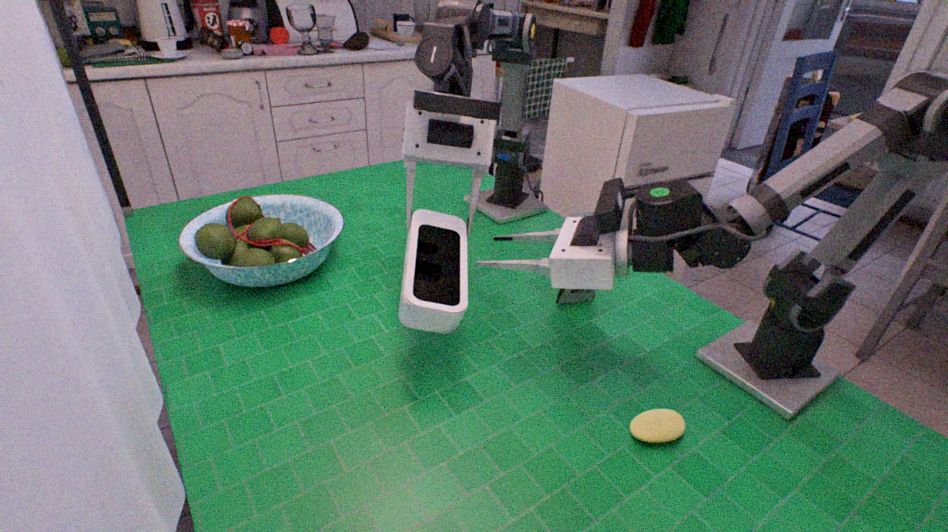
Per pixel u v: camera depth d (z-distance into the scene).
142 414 0.496
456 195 1.332
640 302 0.958
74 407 0.260
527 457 0.653
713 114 1.838
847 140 0.610
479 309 0.916
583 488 0.619
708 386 0.777
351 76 2.123
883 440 0.704
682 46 3.970
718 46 3.717
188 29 2.027
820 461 0.669
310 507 0.582
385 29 2.438
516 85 1.104
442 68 0.710
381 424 0.687
